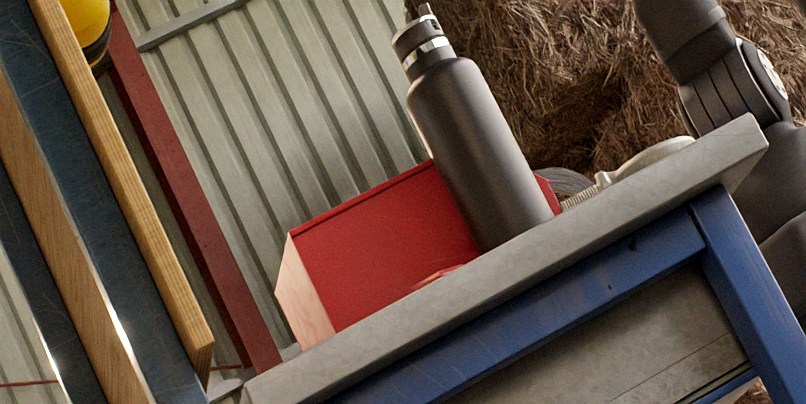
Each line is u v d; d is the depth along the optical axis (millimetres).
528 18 8419
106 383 2145
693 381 1604
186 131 11151
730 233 1595
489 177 1603
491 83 8766
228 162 11095
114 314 1523
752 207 2286
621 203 1554
